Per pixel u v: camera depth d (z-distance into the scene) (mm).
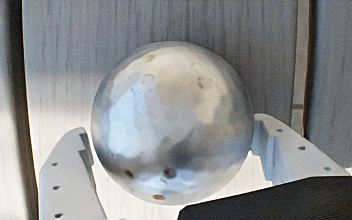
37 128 136
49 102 132
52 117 134
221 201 61
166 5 117
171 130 83
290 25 112
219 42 117
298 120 864
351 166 120
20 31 137
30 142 151
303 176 81
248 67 118
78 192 82
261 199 57
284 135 97
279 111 120
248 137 94
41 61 129
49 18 124
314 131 120
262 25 113
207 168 87
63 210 76
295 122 866
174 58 89
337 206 50
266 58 116
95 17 121
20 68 140
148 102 84
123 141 86
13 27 132
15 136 140
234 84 92
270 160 100
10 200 148
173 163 84
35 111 134
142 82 86
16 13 133
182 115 83
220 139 86
